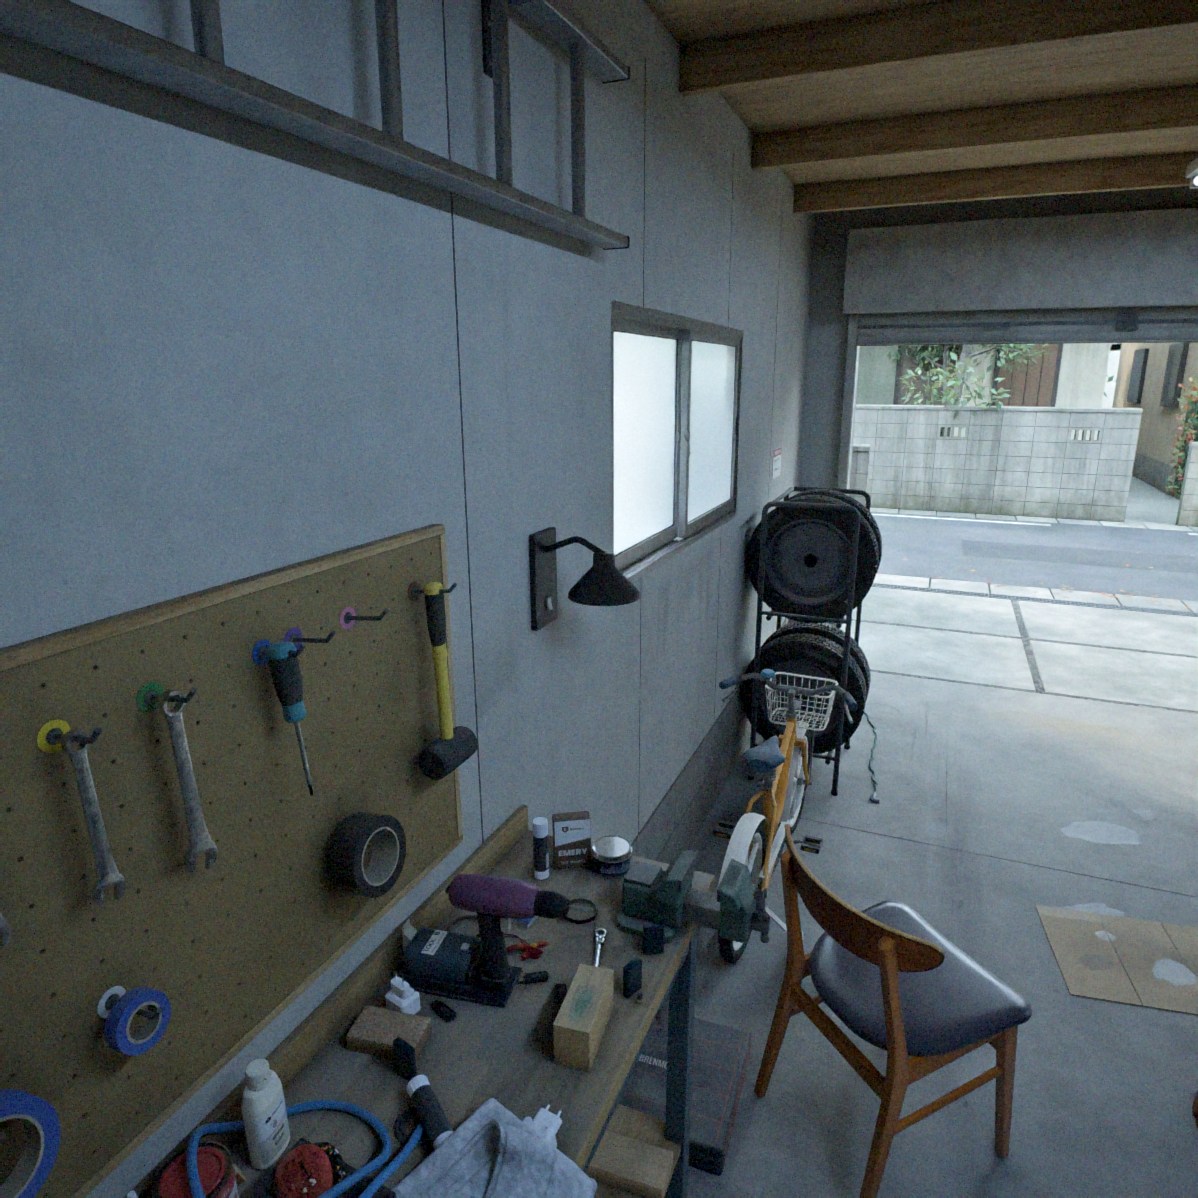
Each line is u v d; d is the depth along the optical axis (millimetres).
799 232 4002
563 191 1626
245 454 949
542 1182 926
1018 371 12138
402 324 1196
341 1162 922
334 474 1094
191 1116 967
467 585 1441
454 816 1433
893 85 2461
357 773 1167
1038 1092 2029
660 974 1309
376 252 1125
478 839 1572
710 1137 1834
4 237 680
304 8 956
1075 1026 2238
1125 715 4321
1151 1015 2269
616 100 1819
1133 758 3830
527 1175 932
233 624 929
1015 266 3877
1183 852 3059
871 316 4326
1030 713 4362
